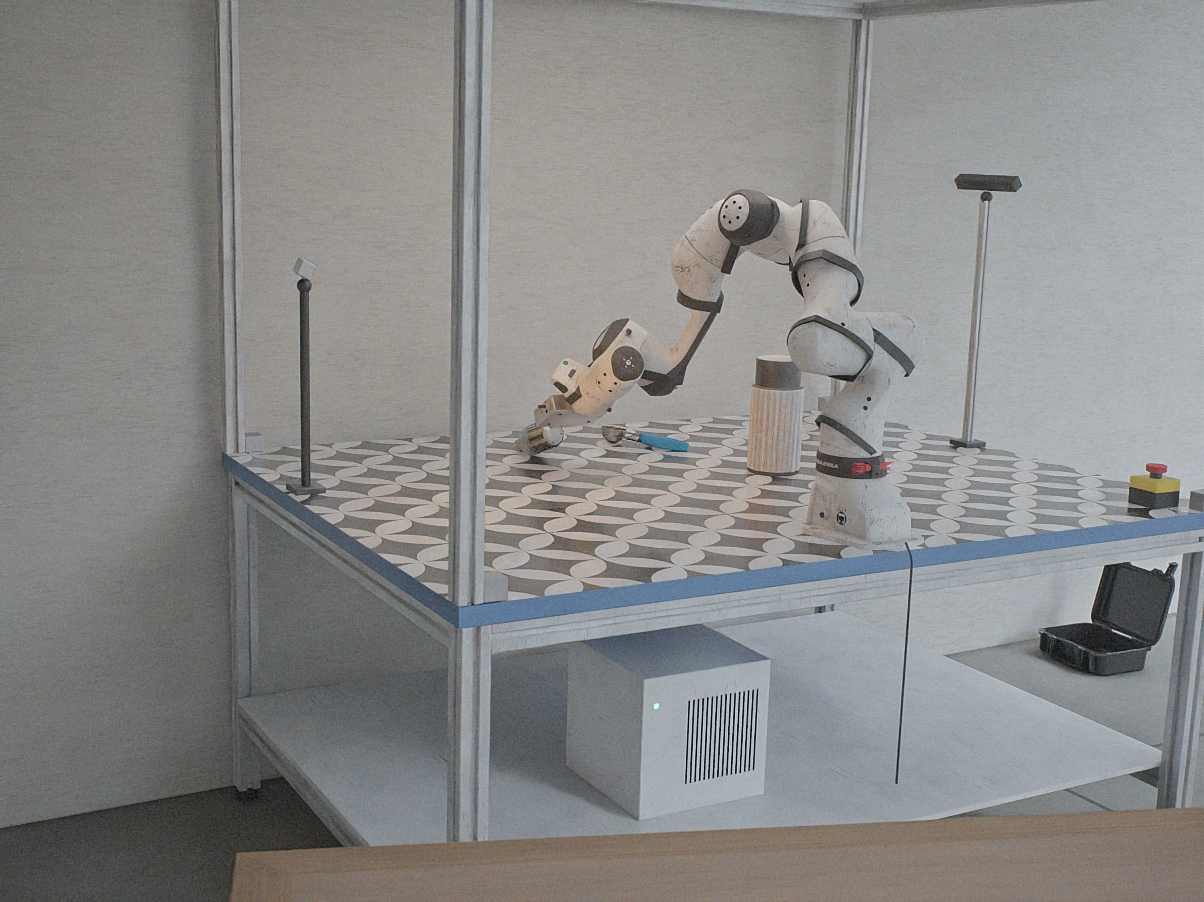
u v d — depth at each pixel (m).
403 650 3.648
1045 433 4.605
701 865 1.478
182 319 3.241
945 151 4.210
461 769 2.303
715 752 2.861
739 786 2.904
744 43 3.820
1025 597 4.691
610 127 3.673
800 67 3.918
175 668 3.373
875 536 2.651
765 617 4.189
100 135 3.091
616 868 1.466
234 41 3.113
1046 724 3.347
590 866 1.469
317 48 3.281
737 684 2.857
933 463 3.396
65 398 3.150
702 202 3.843
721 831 1.553
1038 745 3.225
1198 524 2.995
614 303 3.767
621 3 3.627
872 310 4.182
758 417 3.199
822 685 3.550
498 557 2.514
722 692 2.843
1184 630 3.094
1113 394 4.724
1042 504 3.024
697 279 2.981
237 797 3.418
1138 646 4.507
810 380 4.118
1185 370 4.871
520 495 2.964
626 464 3.284
